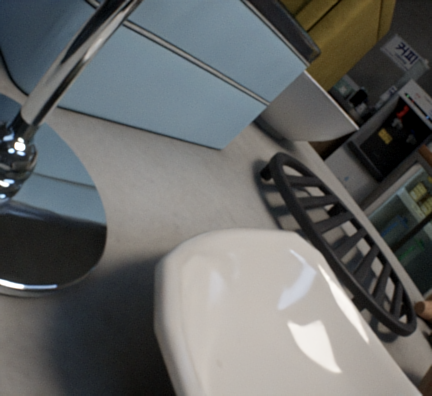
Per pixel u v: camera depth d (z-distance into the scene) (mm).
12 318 89
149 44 175
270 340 154
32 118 104
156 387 109
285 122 472
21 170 108
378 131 2530
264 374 136
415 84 2304
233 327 139
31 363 84
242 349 138
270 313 160
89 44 96
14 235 101
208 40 196
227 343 133
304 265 174
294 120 463
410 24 2864
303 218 276
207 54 205
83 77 169
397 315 287
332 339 171
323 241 266
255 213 269
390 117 2498
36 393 79
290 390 140
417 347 353
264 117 481
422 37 2797
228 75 230
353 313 178
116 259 137
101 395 93
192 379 73
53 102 104
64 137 164
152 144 225
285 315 166
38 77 158
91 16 95
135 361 111
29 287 95
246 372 130
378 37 1628
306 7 1050
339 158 2513
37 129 108
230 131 288
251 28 207
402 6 2914
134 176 186
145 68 187
